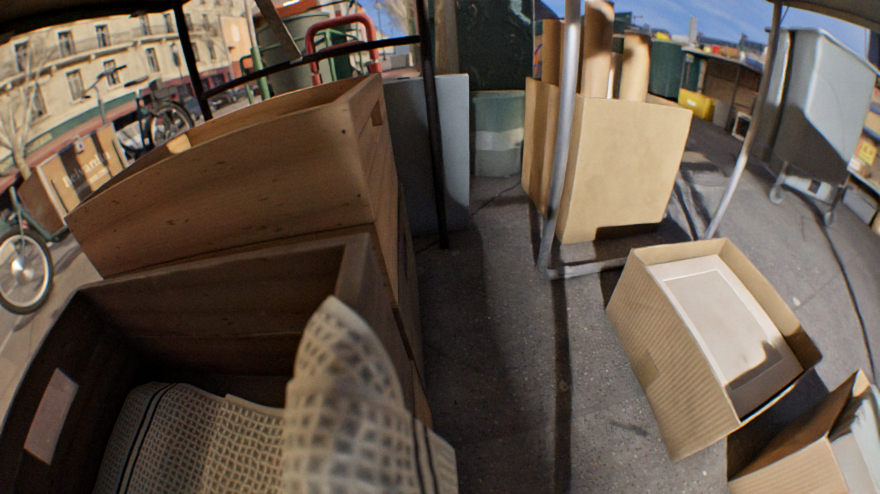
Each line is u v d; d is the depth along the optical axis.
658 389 0.344
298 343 0.230
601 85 0.474
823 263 0.491
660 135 0.520
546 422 0.375
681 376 0.296
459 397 0.423
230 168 0.174
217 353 0.234
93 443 0.117
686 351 0.291
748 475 0.185
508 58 0.789
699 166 1.091
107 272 0.199
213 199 0.185
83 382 0.134
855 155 0.652
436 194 0.610
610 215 0.652
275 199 0.197
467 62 0.790
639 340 0.405
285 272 0.179
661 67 2.442
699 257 0.441
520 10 0.687
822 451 0.087
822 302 0.387
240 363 0.247
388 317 0.205
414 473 0.093
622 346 0.456
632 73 0.464
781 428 0.236
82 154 0.783
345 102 0.164
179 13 0.260
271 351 0.236
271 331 0.217
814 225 0.665
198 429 0.192
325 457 0.071
